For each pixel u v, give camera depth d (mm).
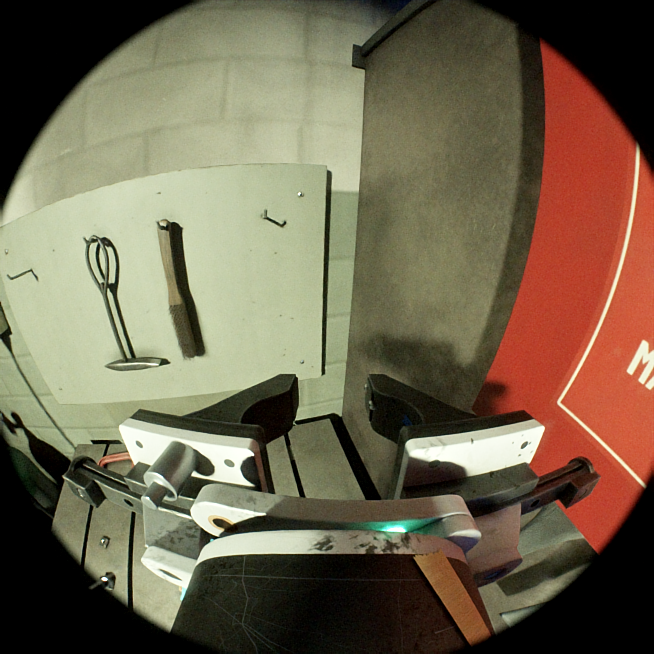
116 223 325
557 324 121
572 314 110
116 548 260
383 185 388
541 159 137
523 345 149
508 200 184
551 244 117
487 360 239
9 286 243
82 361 398
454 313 284
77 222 286
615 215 71
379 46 279
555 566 110
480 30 117
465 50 149
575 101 64
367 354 546
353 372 642
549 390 128
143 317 422
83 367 404
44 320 319
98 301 368
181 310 411
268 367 580
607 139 58
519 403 153
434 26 163
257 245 445
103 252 316
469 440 51
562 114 77
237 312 492
